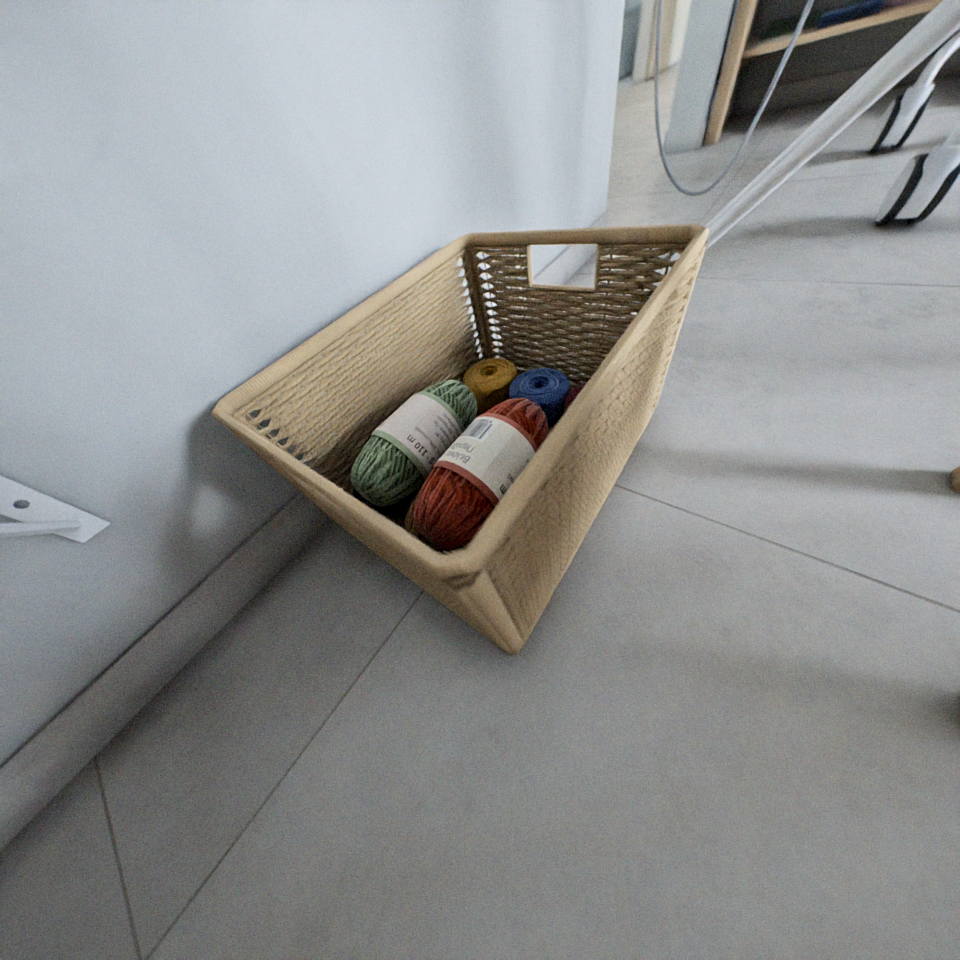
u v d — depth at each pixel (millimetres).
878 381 423
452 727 295
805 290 572
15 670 280
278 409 330
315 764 300
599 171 746
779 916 200
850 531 322
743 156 1084
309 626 386
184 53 233
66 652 303
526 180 564
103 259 237
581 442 206
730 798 233
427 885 239
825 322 512
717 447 415
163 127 237
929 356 429
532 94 503
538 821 247
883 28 1132
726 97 1151
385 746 297
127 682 348
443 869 242
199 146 254
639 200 1043
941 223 606
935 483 332
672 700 273
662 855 224
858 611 282
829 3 1154
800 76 1288
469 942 219
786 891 205
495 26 414
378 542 227
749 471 385
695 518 364
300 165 308
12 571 258
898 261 565
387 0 315
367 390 406
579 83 581
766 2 1219
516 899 226
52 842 308
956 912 188
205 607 385
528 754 272
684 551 345
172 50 228
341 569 426
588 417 206
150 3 215
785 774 234
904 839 207
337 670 348
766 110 1384
